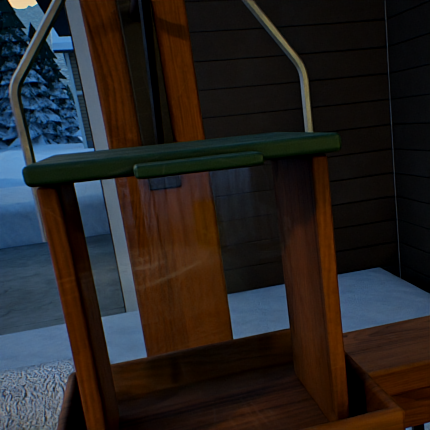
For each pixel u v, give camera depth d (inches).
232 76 136.34
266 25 14.25
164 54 21.87
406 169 145.89
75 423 15.77
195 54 133.10
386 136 150.16
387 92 147.81
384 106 148.36
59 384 23.84
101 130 130.89
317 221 13.68
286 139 12.12
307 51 140.02
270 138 12.84
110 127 21.87
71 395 16.45
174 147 13.11
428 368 27.02
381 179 152.30
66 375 24.17
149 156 11.40
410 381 26.90
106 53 21.33
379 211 154.06
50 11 12.94
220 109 137.11
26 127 13.31
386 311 111.26
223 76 135.77
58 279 12.30
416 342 29.05
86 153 14.42
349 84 144.60
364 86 145.79
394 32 140.59
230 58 135.40
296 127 143.08
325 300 14.16
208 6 131.84
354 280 133.23
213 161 10.85
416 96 135.39
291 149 12.14
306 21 138.52
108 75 21.50
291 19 137.46
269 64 138.14
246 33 135.27
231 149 11.80
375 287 126.55
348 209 151.46
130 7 19.72
